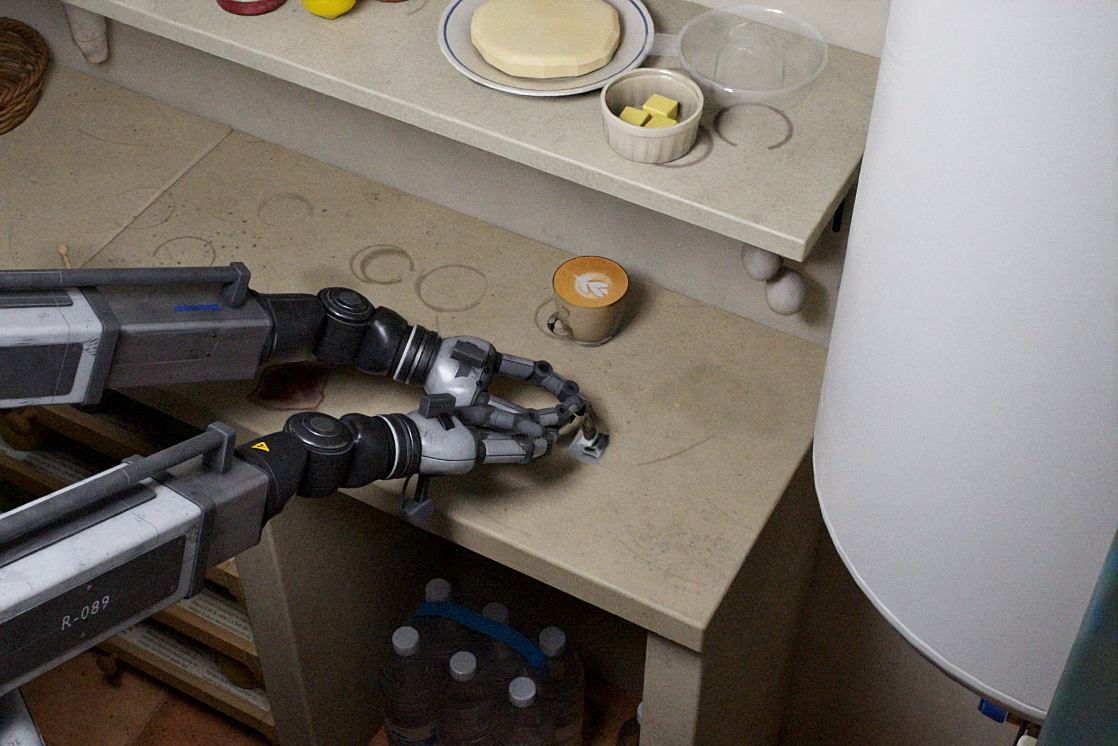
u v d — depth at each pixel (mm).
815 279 1686
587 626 2366
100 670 2448
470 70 1410
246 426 1653
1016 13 833
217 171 1934
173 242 1845
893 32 997
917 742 2147
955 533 1081
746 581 1615
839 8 1453
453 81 1431
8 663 1074
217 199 1898
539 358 1721
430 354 1548
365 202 1897
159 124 1997
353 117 1877
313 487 1373
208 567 1256
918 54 941
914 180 977
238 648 2097
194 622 2121
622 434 1647
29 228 1859
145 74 2018
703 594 1509
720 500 1588
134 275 1372
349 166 1940
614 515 1573
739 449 1634
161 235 1853
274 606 1955
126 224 1870
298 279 1804
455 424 1459
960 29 883
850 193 1587
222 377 1467
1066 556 1022
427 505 1490
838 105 1412
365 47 1466
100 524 1150
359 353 1559
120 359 1383
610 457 1625
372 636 2226
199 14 1500
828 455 1234
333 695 2175
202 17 1497
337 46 1467
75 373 1352
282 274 1809
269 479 1279
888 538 1154
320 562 1986
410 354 1544
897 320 1046
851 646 2079
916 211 984
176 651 2340
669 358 1723
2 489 2245
